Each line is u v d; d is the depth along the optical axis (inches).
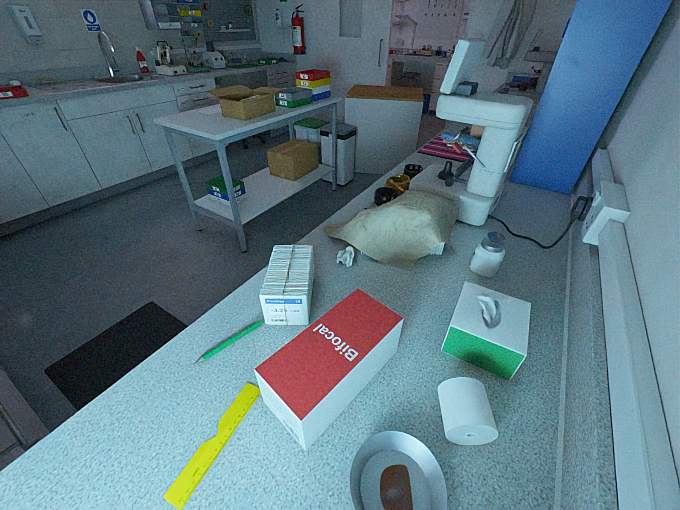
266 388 16.22
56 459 16.02
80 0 103.82
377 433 16.25
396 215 27.48
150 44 125.39
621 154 30.05
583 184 37.74
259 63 152.14
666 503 9.42
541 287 27.02
